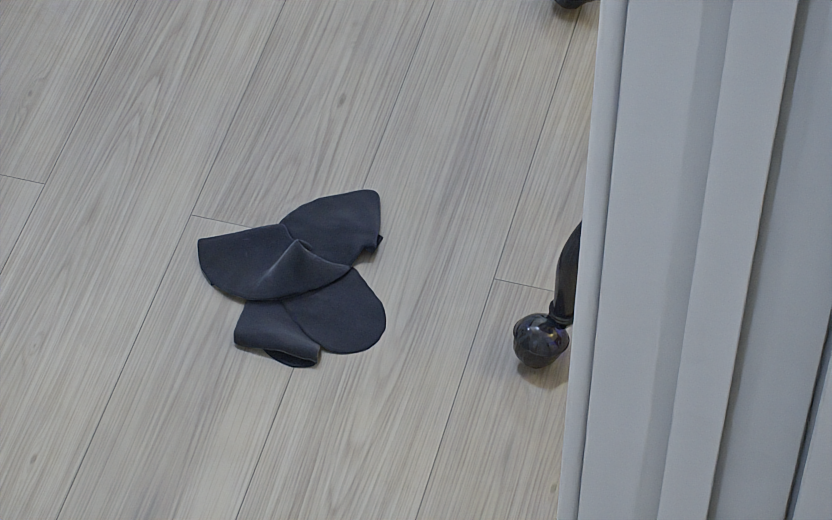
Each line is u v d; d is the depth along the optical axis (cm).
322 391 212.3
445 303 218.9
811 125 106.4
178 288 220.2
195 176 229.4
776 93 103.7
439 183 228.7
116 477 206.2
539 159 230.8
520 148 231.7
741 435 126.0
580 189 228.2
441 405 211.2
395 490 205.2
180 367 214.1
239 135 233.0
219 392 212.2
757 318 118.0
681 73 106.1
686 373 121.2
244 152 231.5
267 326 215.6
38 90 237.2
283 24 243.3
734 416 124.9
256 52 240.6
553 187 228.4
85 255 222.9
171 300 219.3
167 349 215.5
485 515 203.5
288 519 203.3
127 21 243.6
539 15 244.0
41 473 206.5
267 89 237.1
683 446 126.2
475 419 210.2
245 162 230.6
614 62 107.6
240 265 221.3
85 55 240.4
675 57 105.5
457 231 224.7
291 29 242.8
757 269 115.1
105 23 243.5
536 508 203.9
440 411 210.8
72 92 237.0
